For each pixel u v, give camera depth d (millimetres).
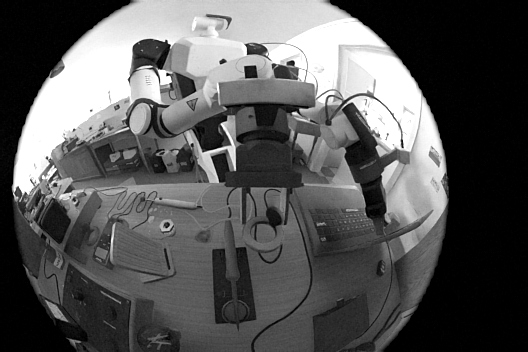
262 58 128
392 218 410
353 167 198
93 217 295
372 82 736
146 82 212
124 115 1530
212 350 115
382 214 145
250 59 134
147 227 292
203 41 198
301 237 276
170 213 326
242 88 91
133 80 200
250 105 102
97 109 3407
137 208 334
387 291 104
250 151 184
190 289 200
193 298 188
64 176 1529
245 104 101
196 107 212
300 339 116
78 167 1495
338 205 320
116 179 1732
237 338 135
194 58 230
